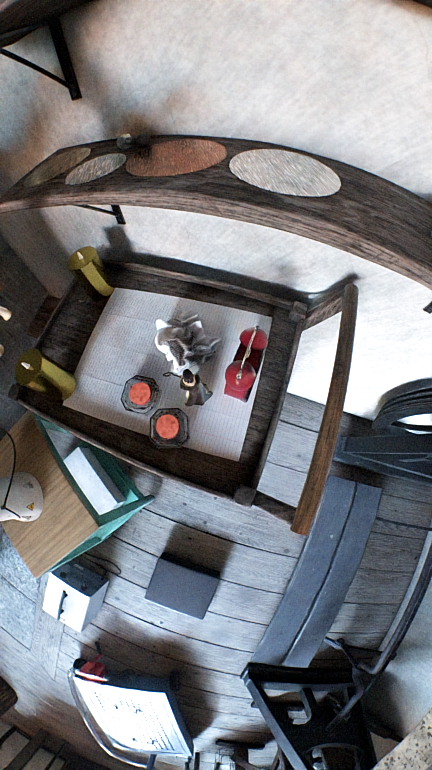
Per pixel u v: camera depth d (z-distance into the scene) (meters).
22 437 0.604
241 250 0.496
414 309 0.441
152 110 0.229
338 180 0.218
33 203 0.238
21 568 0.930
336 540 0.942
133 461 0.435
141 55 0.134
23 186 0.250
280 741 0.299
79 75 0.151
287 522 0.319
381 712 0.371
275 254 0.475
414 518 1.017
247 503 0.405
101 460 0.999
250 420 0.479
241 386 0.371
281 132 0.233
